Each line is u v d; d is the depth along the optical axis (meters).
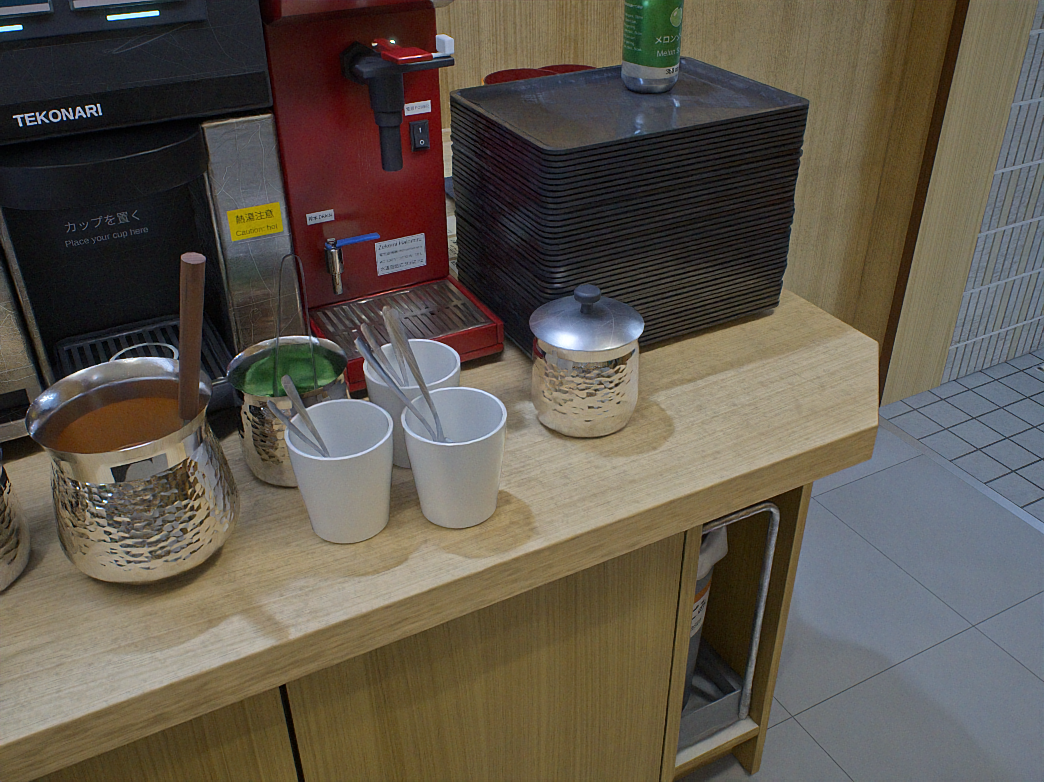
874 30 2.129
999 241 2.450
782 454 0.953
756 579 1.455
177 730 0.784
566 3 1.755
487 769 1.007
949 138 2.182
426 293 1.140
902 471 2.313
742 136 1.034
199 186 0.932
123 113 0.839
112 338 1.042
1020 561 2.049
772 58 2.033
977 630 1.887
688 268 1.085
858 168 2.306
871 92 2.211
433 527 0.866
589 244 1.006
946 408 2.537
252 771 0.846
